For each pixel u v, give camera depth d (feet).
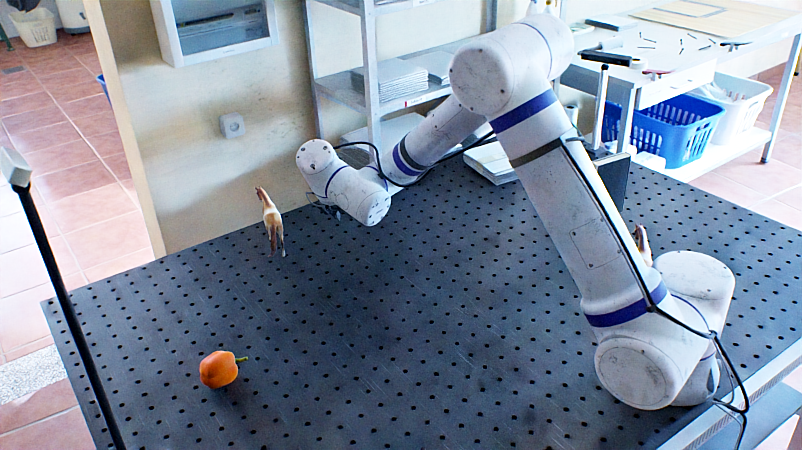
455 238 6.569
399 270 6.155
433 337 5.354
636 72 9.394
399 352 5.224
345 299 5.824
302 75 8.914
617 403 4.727
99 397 4.058
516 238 6.520
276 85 8.749
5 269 10.931
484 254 6.312
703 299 4.222
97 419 4.775
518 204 7.072
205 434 4.614
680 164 11.409
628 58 7.294
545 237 6.512
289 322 5.594
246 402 4.849
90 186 13.314
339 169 5.459
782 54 16.555
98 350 5.403
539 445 4.407
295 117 9.117
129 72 7.595
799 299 5.549
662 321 3.949
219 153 8.671
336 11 8.819
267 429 4.627
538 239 6.488
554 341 5.251
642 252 5.531
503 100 3.838
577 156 3.928
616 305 3.948
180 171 8.456
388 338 5.368
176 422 4.718
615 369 4.089
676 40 10.540
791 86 16.129
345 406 4.774
